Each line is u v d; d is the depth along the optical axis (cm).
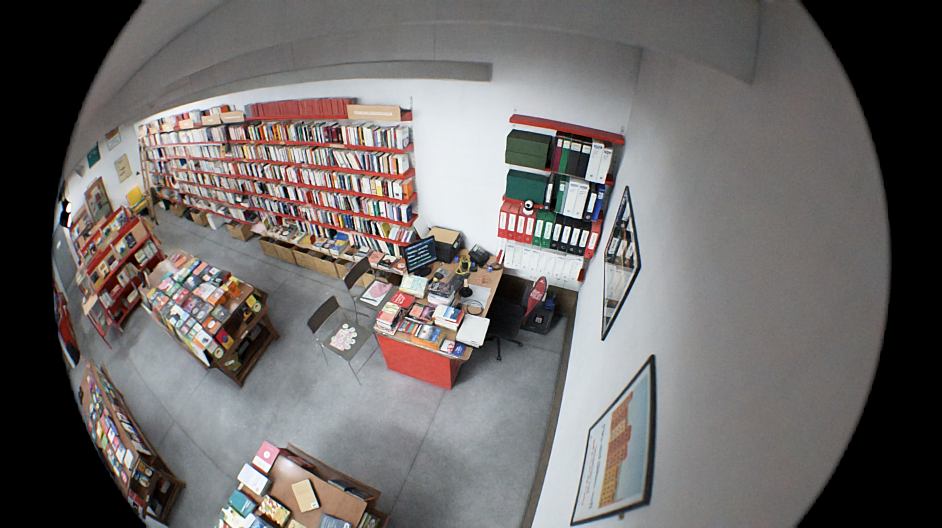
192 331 252.8
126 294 344.0
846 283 23.1
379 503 233.5
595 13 60.5
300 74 123.1
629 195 199.7
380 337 304.5
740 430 41.9
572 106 251.9
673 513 49.9
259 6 77.9
